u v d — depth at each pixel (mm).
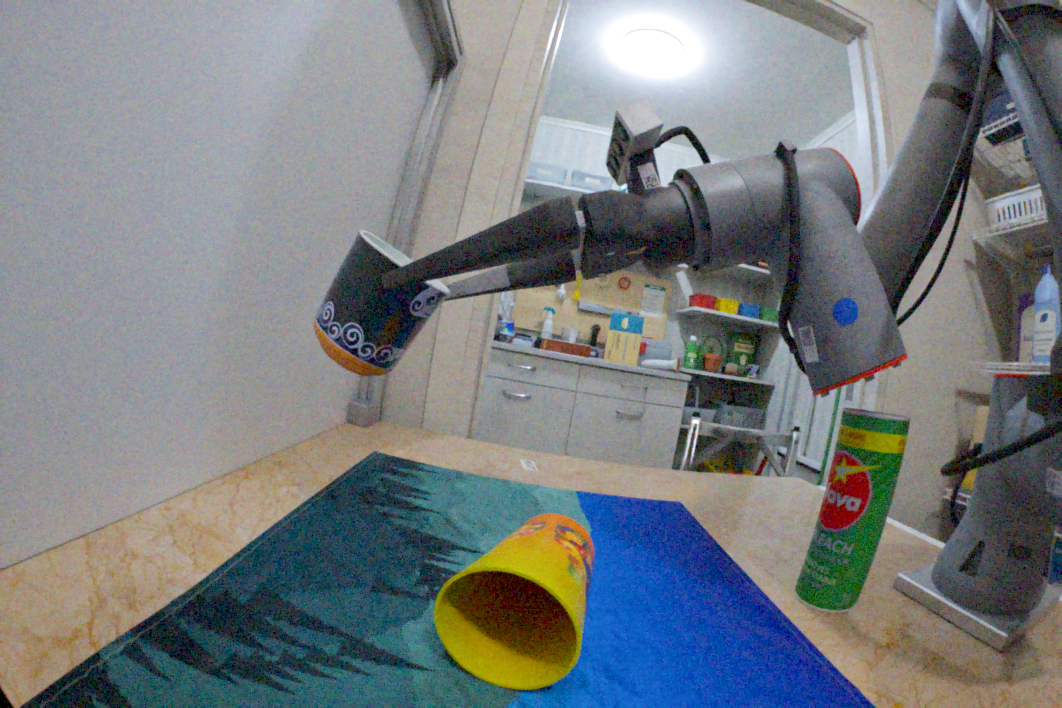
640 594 300
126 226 166
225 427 309
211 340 283
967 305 882
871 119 938
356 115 469
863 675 171
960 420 860
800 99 1982
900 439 272
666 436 2240
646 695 178
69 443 117
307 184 402
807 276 264
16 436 69
